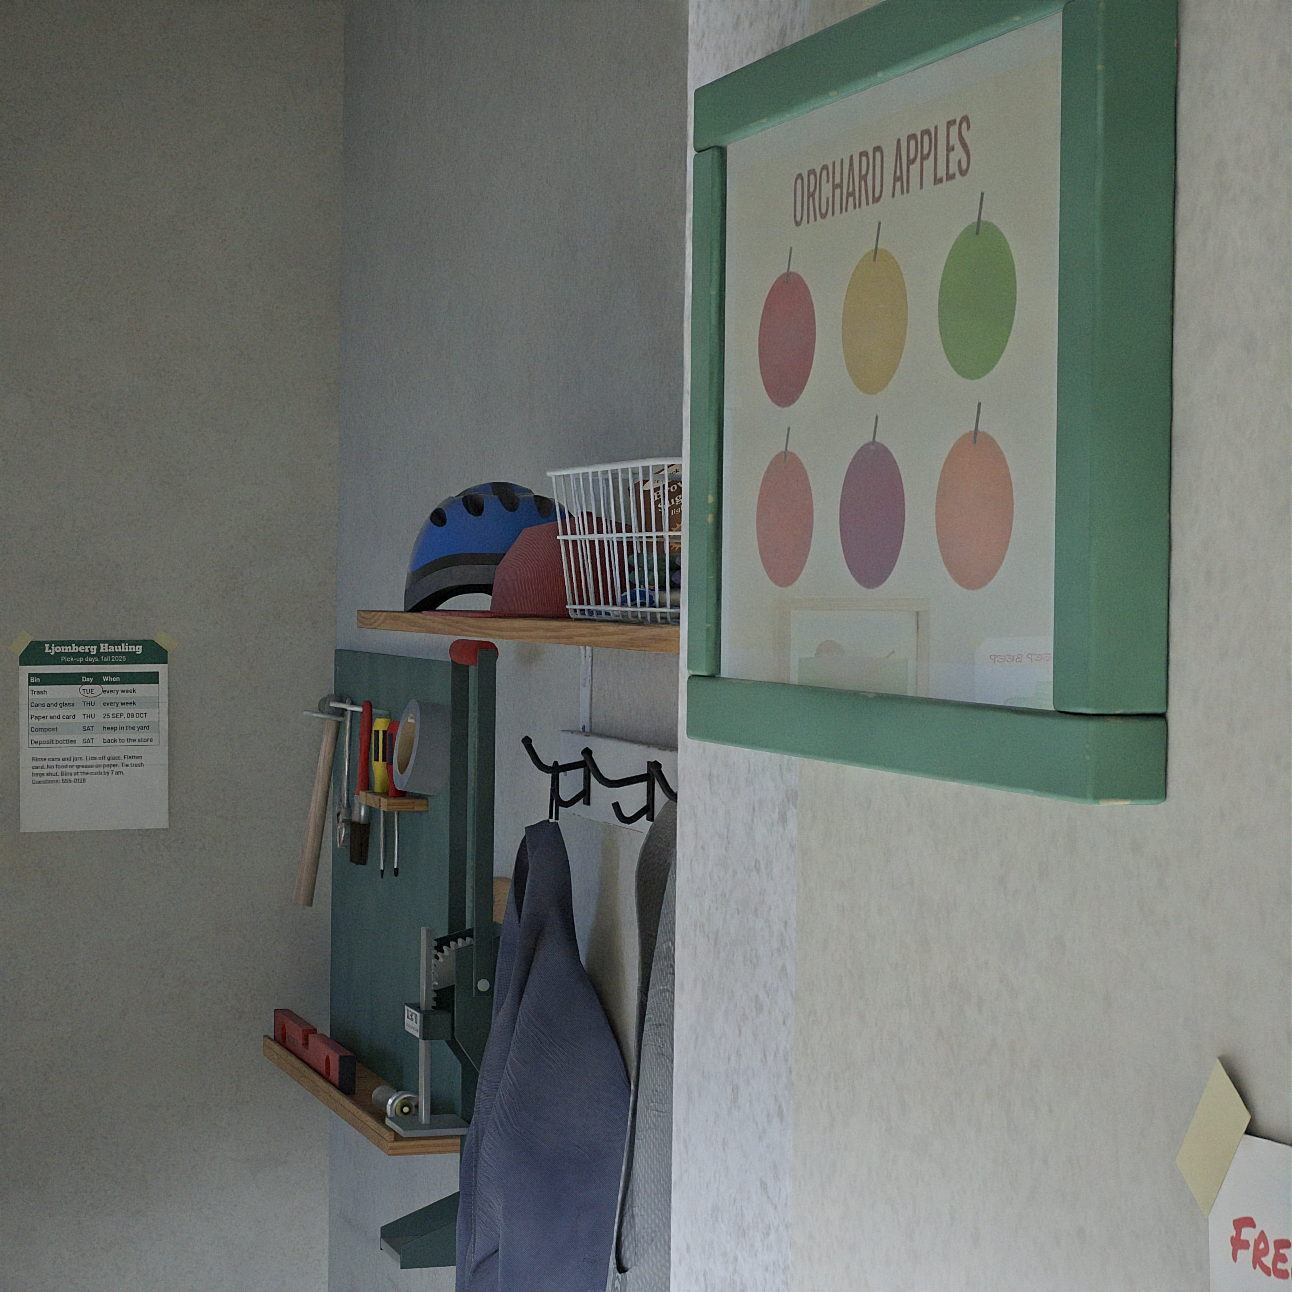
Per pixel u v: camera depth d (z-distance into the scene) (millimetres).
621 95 3148
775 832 983
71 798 4342
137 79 4352
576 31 3307
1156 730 725
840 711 871
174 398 4378
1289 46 676
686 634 1071
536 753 3157
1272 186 682
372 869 4150
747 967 1007
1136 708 723
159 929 4387
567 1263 3097
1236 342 697
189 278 4382
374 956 4134
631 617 2387
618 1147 3079
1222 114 704
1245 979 691
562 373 3347
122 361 4354
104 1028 4365
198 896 4404
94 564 4347
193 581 4393
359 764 4045
